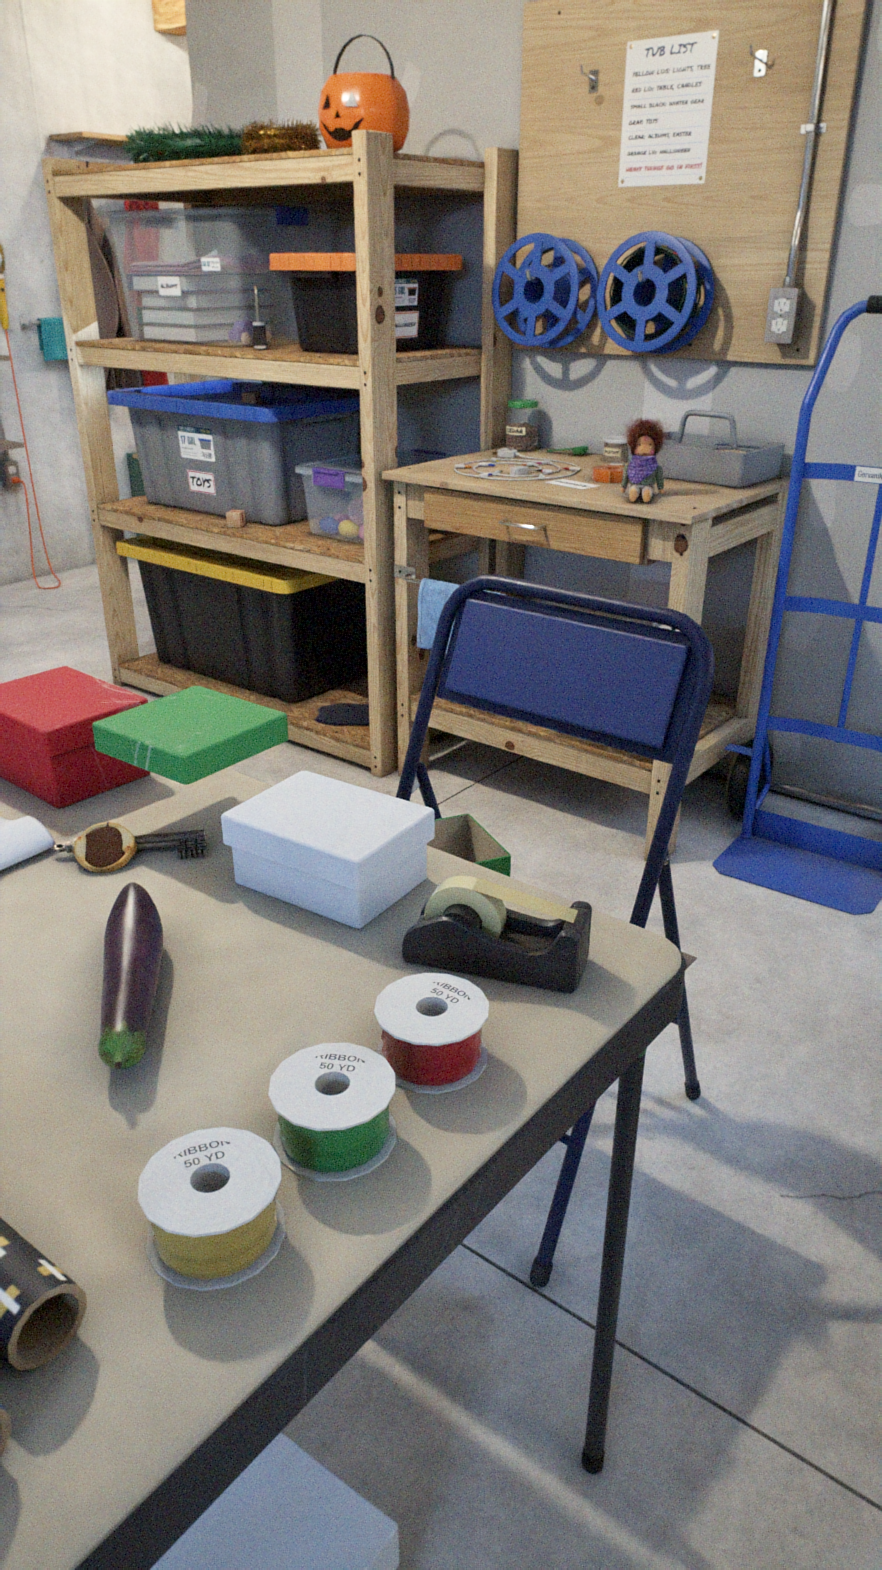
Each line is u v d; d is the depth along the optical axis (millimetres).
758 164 2314
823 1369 1359
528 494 2329
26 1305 564
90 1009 861
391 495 2633
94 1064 802
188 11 3127
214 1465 559
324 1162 700
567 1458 1258
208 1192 664
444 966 907
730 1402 1320
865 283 2284
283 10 2929
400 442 3189
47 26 4156
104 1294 624
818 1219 1572
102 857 1056
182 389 3313
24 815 1162
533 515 2359
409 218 2910
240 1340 597
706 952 2180
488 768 2971
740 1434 1284
